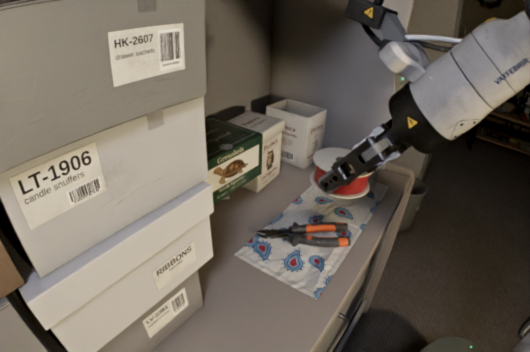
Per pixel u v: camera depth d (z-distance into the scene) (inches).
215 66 30.79
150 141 11.63
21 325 8.18
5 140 6.59
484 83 8.72
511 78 8.18
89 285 10.08
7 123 6.52
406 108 10.93
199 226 15.29
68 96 7.90
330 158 15.37
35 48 6.57
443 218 70.91
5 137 6.57
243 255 23.12
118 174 10.79
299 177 33.58
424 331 43.96
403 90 11.32
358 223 26.97
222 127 24.57
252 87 37.24
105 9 7.92
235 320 18.08
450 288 51.68
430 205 75.73
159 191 12.83
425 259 58.73
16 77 6.37
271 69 39.14
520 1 112.69
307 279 21.27
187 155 13.63
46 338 11.14
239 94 35.59
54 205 8.81
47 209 8.62
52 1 6.46
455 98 9.48
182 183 13.90
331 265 22.51
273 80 39.65
